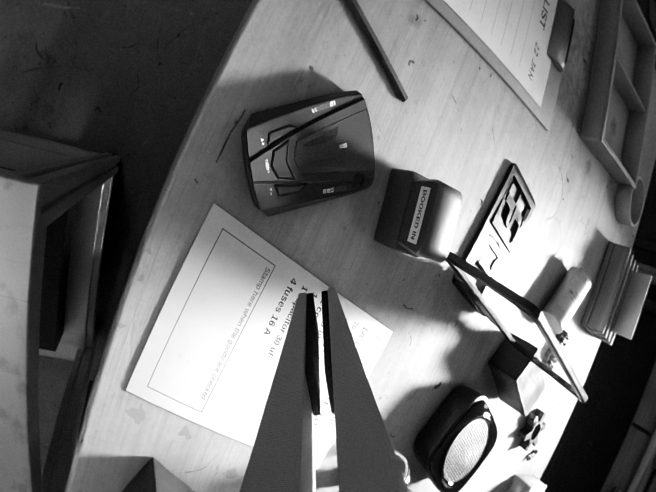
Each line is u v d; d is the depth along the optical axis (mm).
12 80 765
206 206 277
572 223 509
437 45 340
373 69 316
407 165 351
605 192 548
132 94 925
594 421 1852
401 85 323
